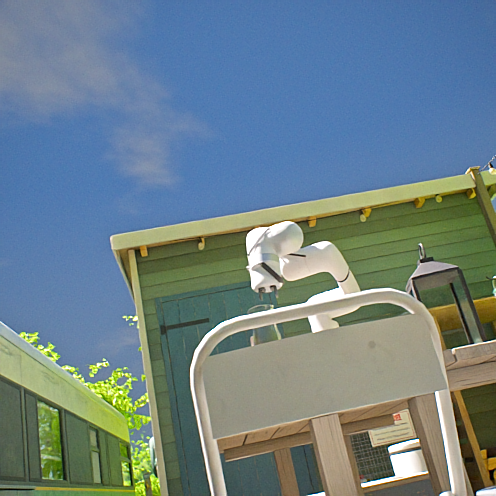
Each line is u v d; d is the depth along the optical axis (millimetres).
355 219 5019
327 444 1428
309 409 885
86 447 7350
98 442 8171
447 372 1499
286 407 890
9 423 4728
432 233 4996
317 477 4270
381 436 3952
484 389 4542
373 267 4867
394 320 942
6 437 4611
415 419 1495
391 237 4971
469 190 5093
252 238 1494
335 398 889
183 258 4836
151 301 4696
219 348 4574
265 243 1474
